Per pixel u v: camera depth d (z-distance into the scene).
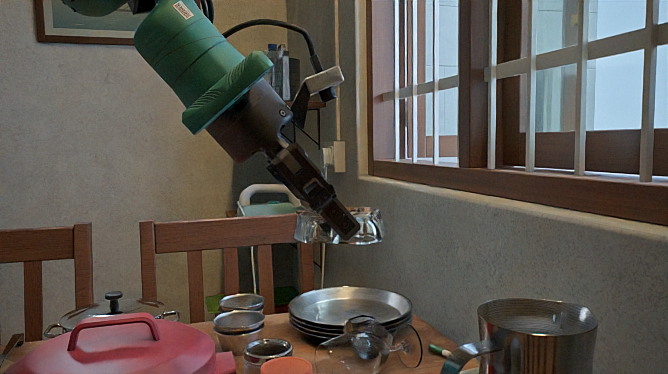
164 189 2.250
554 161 0.838
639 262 0.572
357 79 1.457
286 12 2.332
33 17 2.070
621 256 0.595
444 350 0.847
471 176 0.953
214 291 2.342
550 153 0.846
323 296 1.073
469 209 0.903
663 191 0.576
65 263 2.169
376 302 1.055
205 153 2.284
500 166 0.976
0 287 2.112
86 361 0.604
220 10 2.255
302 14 2.042
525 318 0.525
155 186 2.240
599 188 0.663
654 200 0.588
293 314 0.934
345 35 1.529
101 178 2.180
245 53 2.298
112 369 0.584
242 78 0.437
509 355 0.446
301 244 1.332
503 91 0.961
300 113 0.509
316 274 1.996
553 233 0.701
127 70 2.174
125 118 2.187
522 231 0.764
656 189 0.585
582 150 0.721
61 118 2.123
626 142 0.703
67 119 2.129
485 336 0.468
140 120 2.203
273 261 2.404
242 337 0.854
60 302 2.176
